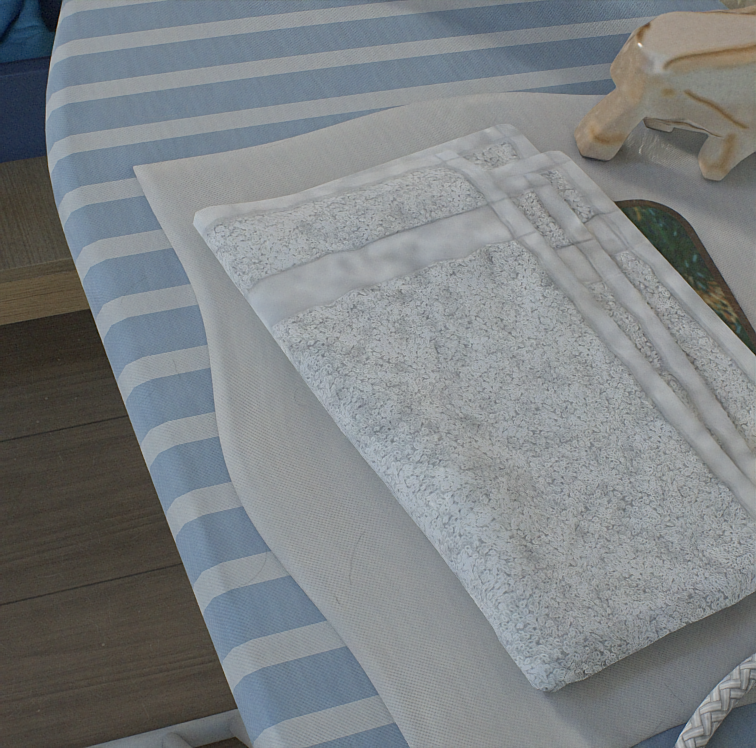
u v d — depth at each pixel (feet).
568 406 1.842
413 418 1.777
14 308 5.062
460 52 2.341
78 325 5.674
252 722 1.601
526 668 1.623
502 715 1.625
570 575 1.680
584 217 2.098
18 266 4.933
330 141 2.154
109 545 5.097
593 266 2.021
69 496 5.193
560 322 1.928
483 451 1.767
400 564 1.728
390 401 1.793
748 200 2.230
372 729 1.596
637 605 1.677
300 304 1.882
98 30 2.237
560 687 1.636
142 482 5.281
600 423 1.834
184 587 5.045
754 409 1.926
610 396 1.864
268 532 1.725
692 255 2.128
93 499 5.202
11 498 5.146
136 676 4.807
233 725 4.628
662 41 2.126
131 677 4.801
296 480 1.777
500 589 1.651
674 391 1.905
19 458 5.255
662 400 1.874
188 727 4.631
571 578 1.678
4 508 5.116
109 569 5.039
